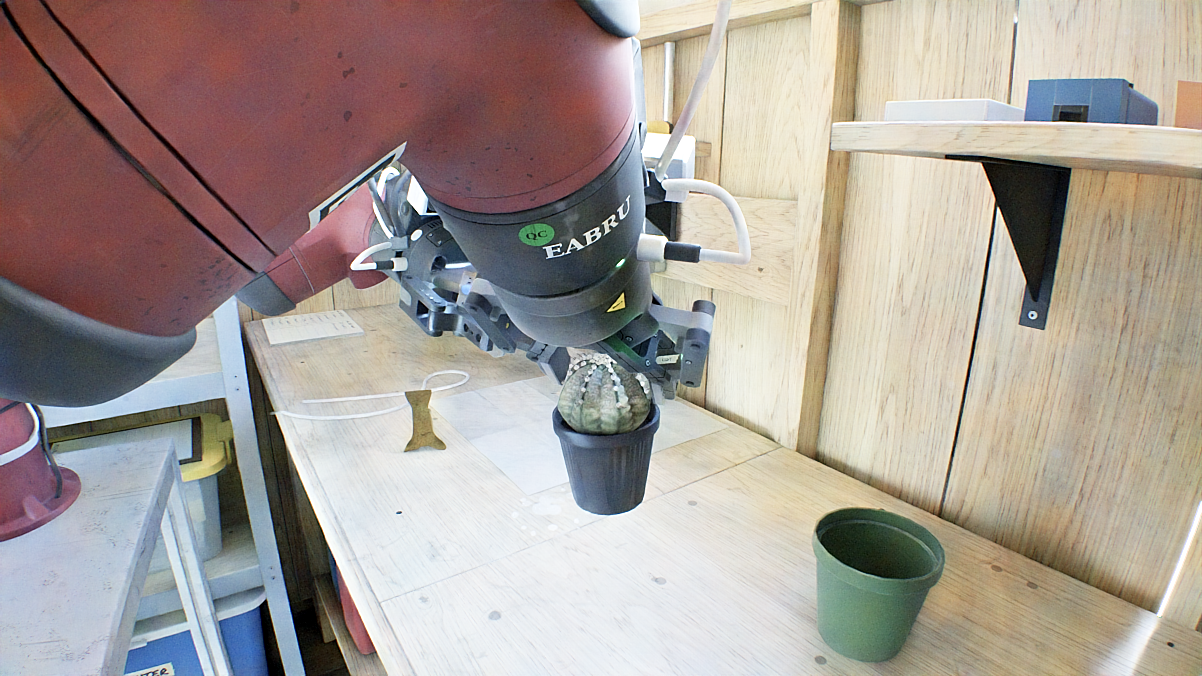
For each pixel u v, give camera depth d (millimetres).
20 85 77
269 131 103
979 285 618
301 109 105
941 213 641
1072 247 538
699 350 299
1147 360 495
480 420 871
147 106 88
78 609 513
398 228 493
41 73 78
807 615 495
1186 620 437
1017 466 607
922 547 461
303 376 1035
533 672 435
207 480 1386
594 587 530
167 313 111
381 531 603
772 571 553
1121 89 312
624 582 537
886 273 706
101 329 99
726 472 736
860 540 498
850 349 761
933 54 618
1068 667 418
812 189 719
